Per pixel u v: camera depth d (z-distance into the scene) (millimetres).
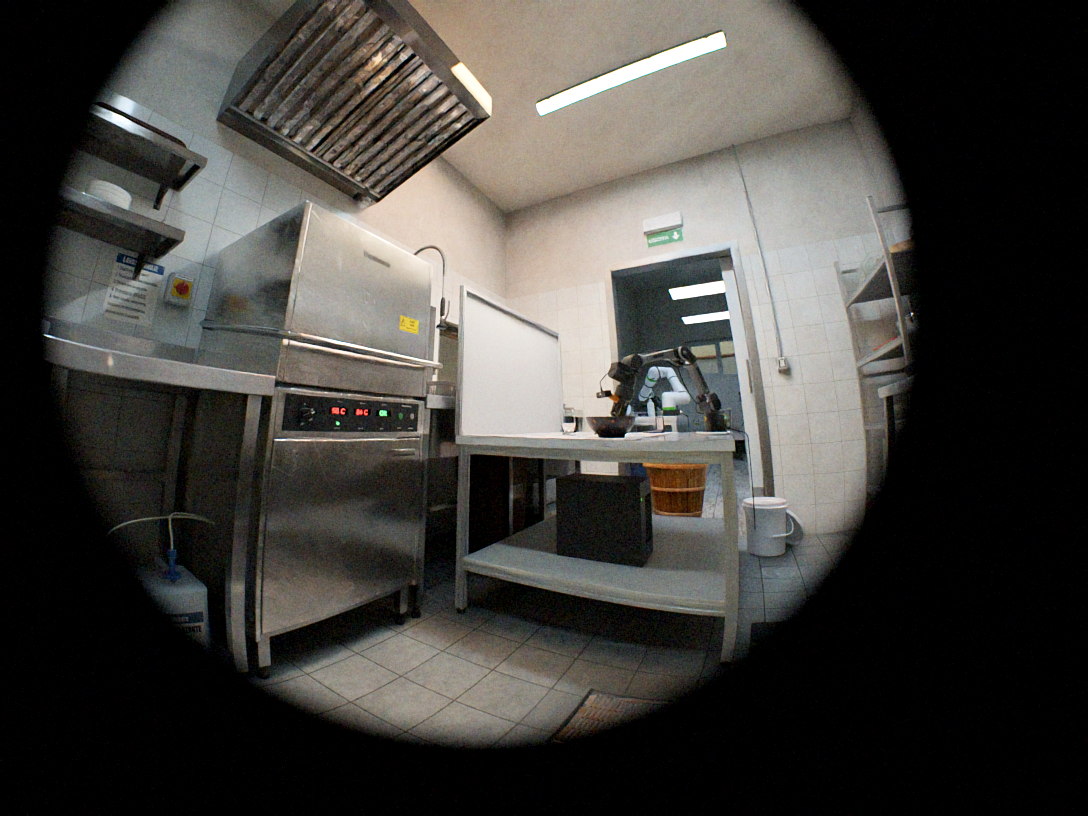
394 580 1304
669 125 2858
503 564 1422
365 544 1233
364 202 2355
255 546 952
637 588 1158
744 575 1659
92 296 1213
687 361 1695
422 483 1538
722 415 1657
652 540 1536
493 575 1411
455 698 903
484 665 1079
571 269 3587
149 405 1336
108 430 1194
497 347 2073
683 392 4008
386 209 2632
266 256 1316
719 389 8198
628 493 1446
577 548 1492
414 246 2824
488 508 2195
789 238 2630
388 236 2610
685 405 8513
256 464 1034
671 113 2737
